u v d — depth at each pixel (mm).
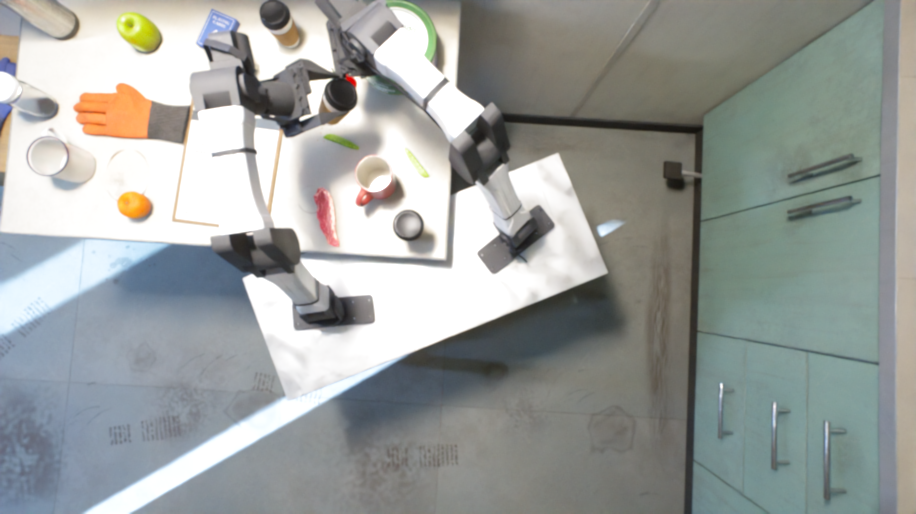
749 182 1325
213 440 1718
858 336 949
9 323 1747
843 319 987
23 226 1023
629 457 1704
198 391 1728
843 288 991
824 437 969
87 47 1045
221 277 1751
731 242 1394
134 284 1752
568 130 1774
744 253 1329
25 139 1034
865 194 953
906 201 863
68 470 1715
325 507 1702
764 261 1242
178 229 1021
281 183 1025
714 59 1234
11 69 1328
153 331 1742
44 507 1709
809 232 1093
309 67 773
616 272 1743
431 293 1081
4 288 1754
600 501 1696
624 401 1716
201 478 1710
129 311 1746
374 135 1029
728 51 1191
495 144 718
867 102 963
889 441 851
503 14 1090
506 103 1612
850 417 958
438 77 669
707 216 1535
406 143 1028
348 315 1069
